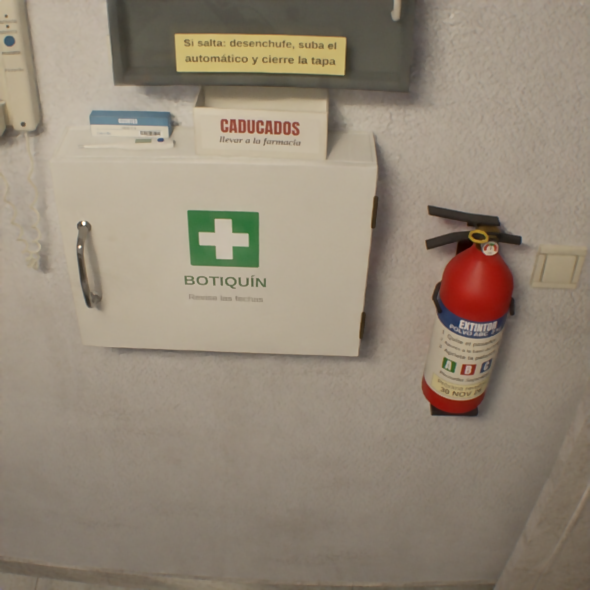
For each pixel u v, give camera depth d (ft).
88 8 3.296
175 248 3.728
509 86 3.381
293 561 6.049
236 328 4.027
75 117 3.663
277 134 3.351
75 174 3.496
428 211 3.577
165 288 3.890
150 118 3.517
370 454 5.106
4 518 5.994
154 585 6.403
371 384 4.678
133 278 3.864
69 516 5.867
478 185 3.741
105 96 3.582
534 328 4.307
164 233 3.676
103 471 5.436
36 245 4.179
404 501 5.433
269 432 5.022
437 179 3.741
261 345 4.091
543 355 4.437
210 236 3.667
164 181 3.491
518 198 3.766
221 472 5.333
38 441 5.280
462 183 3.742
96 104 3.612
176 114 3.624
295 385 4.725
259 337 4.056
